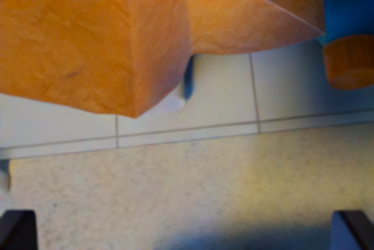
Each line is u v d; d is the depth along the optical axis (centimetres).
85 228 64.9
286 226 62.7
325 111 65.2
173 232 63.8
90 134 67.4
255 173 64.7
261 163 65.0
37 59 39.0
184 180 65.4
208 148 66.2
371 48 56.3
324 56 58.5
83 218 65.2
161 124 66.8
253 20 35.5
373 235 14.2
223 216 63.7
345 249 14.9
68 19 41.5
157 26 42.1
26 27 38.8
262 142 65.7
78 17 42.3
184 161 66.0
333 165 64.1
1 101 69.8
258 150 65.5
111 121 67.6
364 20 56.8
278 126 65.3
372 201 62.5
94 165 67.0
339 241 15.5
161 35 41.6
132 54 44.7
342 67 56.0
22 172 67.7
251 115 66.0
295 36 33.8
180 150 66.4
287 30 34.2
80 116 68.2
